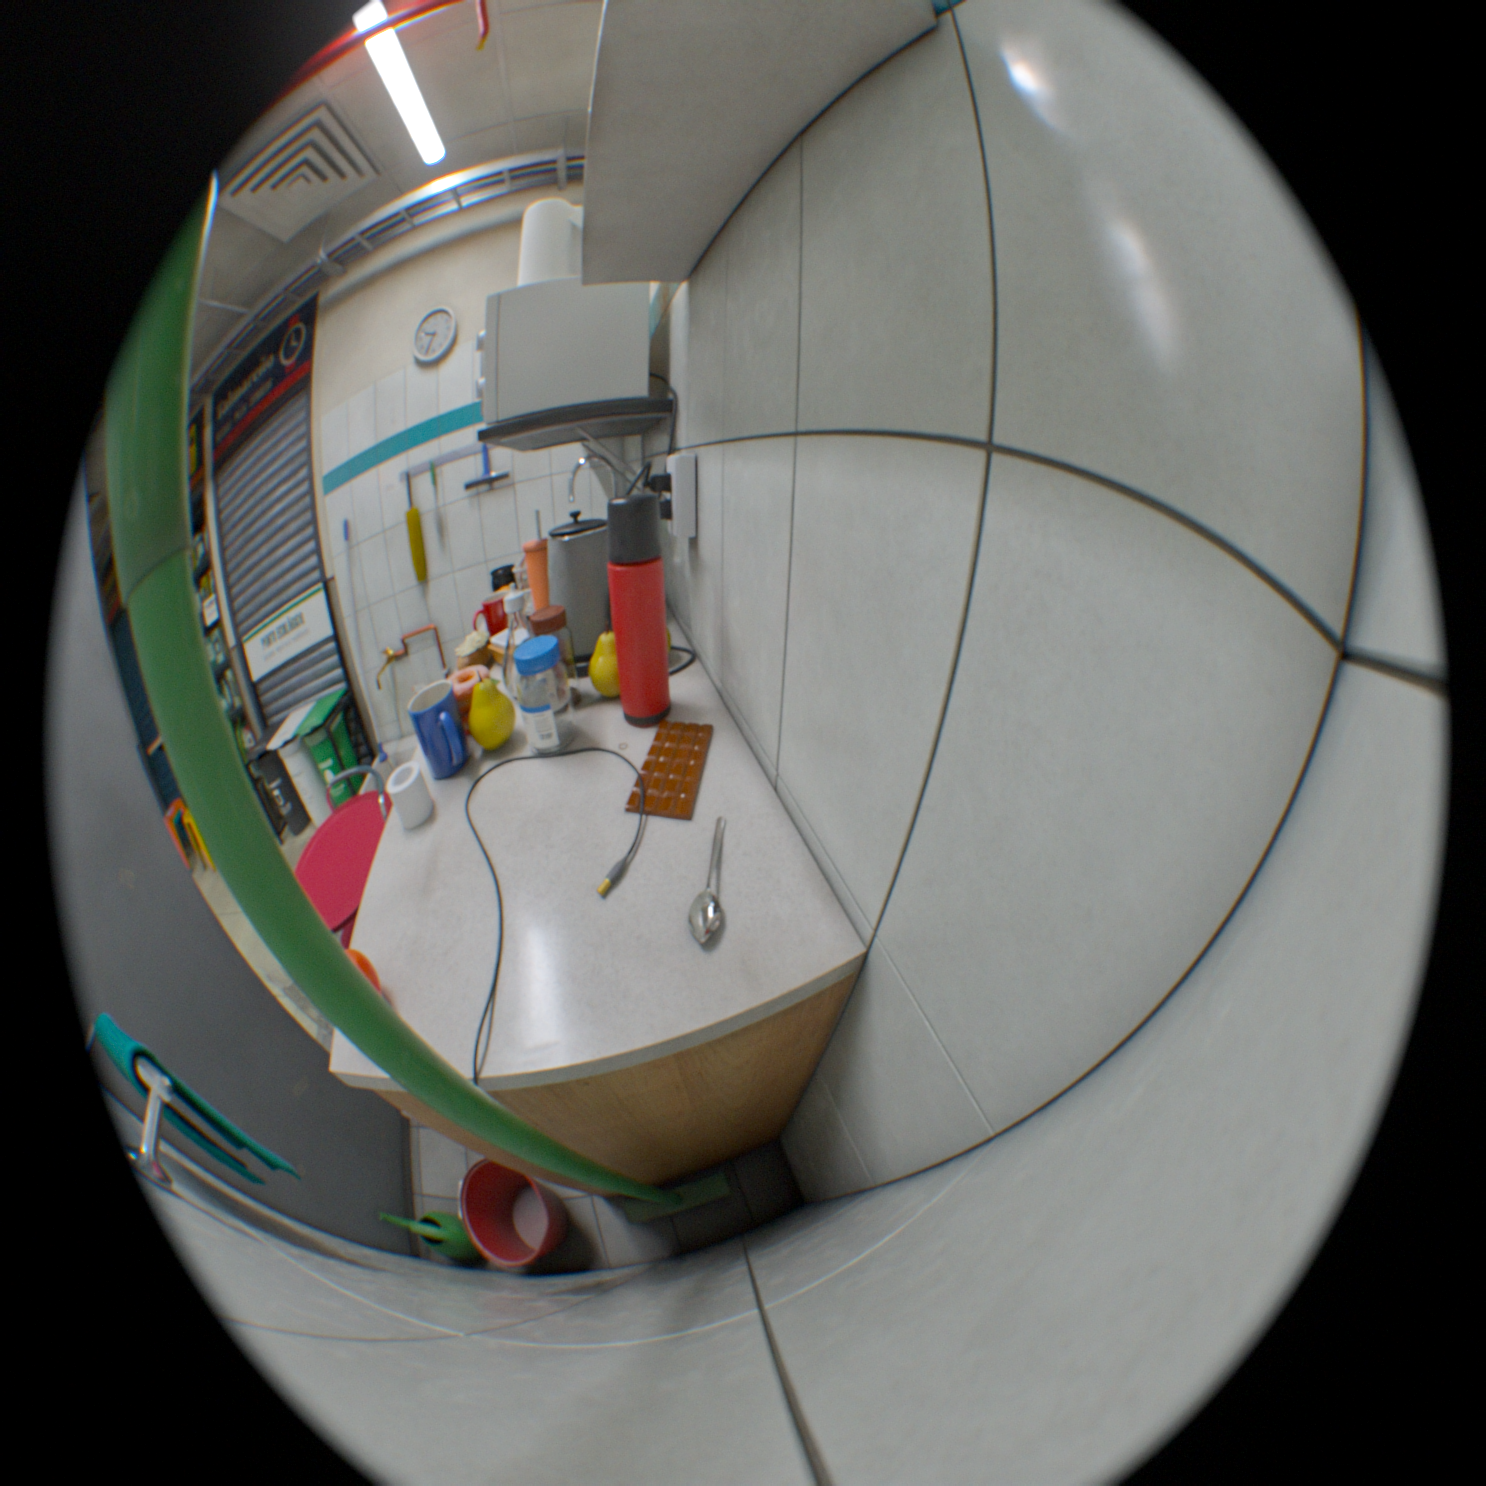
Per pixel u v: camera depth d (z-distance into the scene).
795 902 0.350
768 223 0.224
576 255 0.478
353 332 0.600
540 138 0.422
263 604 0.852
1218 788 0.059
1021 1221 0.054
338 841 0.712
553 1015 0.253
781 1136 0.758
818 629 0.319
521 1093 0.229
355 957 0.187
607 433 0.905
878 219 0.129
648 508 0.426
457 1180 0.529
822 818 0.364
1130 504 0.079
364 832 0.763
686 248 0.345
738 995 0.283
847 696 0.295
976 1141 0.181
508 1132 0.135
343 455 0.901
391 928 0.268
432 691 0.449
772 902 0.350
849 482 0.241
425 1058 0.094
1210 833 0.062
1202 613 0.059
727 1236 0.596
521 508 1.554
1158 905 0.084
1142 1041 0.074
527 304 0.444
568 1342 0.069
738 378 0.365
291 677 1.144
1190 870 0.070
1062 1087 0.121
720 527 0.505
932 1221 0.112
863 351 0.190
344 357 0.639
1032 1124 0.127
